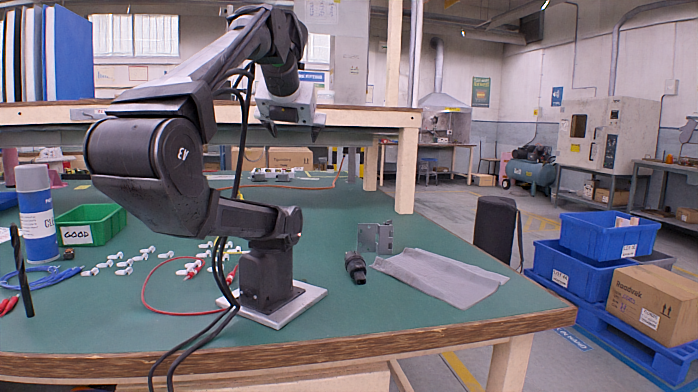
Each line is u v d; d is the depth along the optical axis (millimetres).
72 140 1107
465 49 6785
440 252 846
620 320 1670
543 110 5974
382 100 6620
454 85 6880
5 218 980
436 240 935
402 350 516
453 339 533
